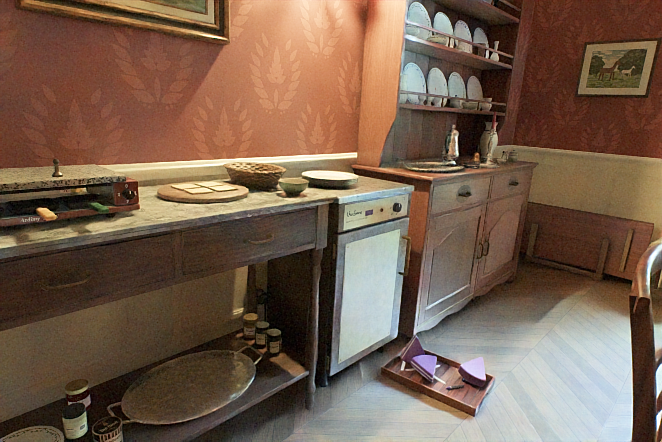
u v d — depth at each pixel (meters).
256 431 1.595
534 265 3.622
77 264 0.957
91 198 1.106
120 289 1.041
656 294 3.130
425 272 2.133
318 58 1.972
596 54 3.330
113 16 1.287
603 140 3.402
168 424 1.336
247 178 1.515
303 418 1.676
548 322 2.597
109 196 1.084
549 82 3.611
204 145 1.643
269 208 1.300
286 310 1.929
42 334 1.369
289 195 1.468
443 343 2.289
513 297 2.938
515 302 2.859
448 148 2.547
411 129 2.592
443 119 2.843
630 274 3.237
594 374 2.079
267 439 1.559
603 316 2.720
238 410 1.423
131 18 1.332
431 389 1.832
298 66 1.896
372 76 2.137
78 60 1.280
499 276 2.943
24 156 1.233
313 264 1.564
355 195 1.647
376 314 1.945
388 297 1.990
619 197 3.385
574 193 3.605
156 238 1.081
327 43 1.992
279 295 1.949
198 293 1.768
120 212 1.125
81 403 1.278
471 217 2.395
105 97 1.355
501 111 3.040
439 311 2.353
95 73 1.320
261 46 1.735
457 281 2.450
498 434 1.647
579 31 3.405
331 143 2.156
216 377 1.575
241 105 1.725
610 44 3.258
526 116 3.780
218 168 1.685
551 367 2.119
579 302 2.915
